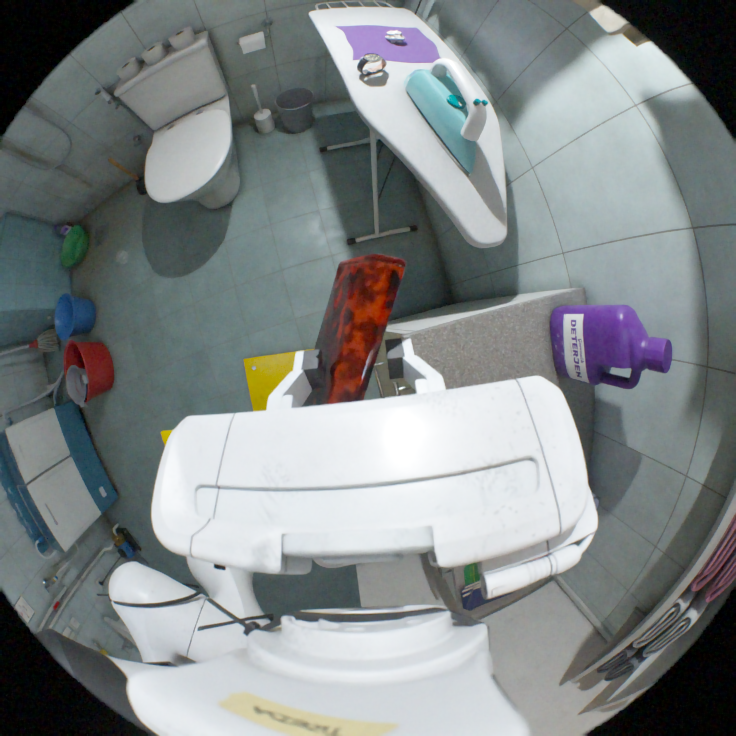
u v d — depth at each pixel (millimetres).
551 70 235
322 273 1265
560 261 575
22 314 589
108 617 594
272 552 78
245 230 1186
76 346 959
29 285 607
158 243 1123
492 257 890
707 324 190
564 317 468
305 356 156
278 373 1295
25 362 814
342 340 157
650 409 375
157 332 1196
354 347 149
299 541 74
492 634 642
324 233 1237
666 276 270
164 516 82
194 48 304
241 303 1239
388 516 87
